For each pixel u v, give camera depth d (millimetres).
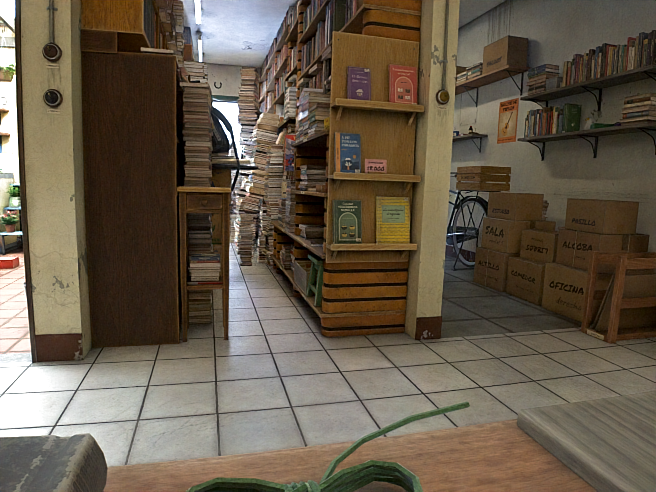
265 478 173
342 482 158
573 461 179
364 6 2301
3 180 4882
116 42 2053
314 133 2685
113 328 2245
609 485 161
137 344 2287
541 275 3306
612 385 1955
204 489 145
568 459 182
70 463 135
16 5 1792
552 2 3863
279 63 5424
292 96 4137
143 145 2159
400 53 2376
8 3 4436
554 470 181
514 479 175
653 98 2819
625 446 182
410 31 2383
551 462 186
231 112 16635
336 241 2375
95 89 2068
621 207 2851
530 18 4150
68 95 1906
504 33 4537
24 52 1837
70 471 131
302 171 3133
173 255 2270
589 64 3258
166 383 1875
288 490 142
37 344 2013
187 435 1491
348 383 1938
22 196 1906
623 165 3220
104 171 2131
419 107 2343
